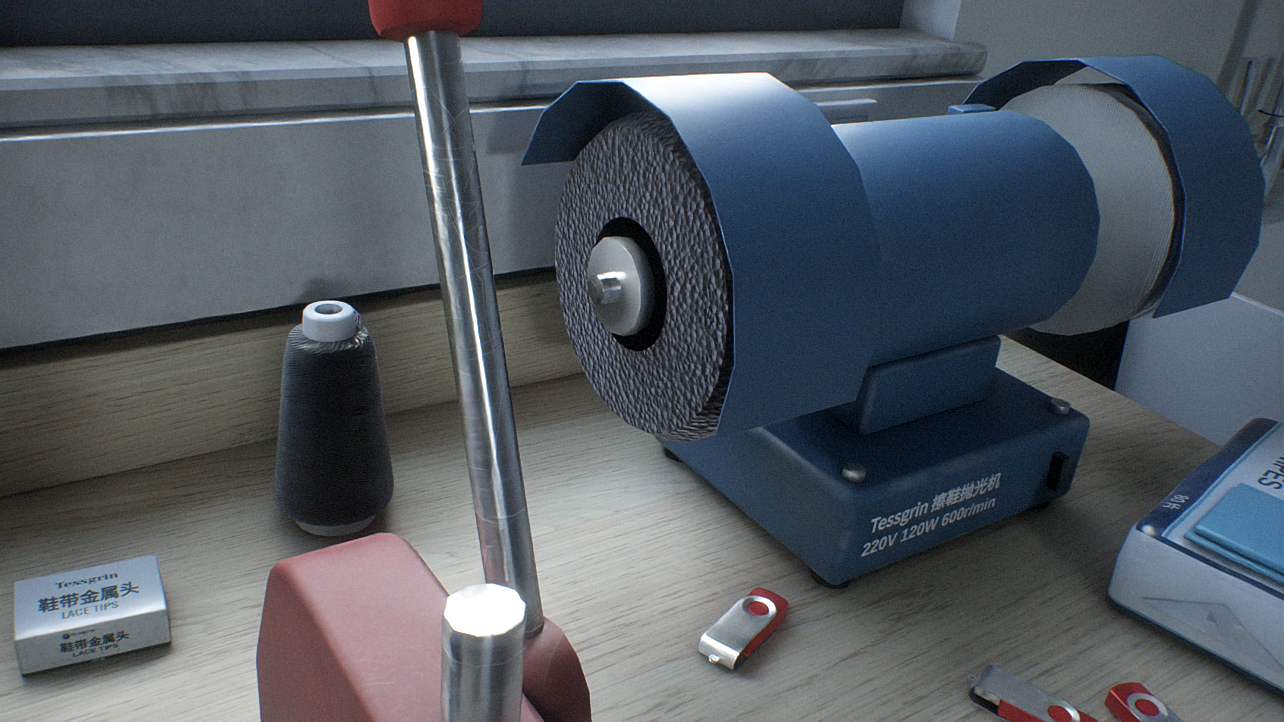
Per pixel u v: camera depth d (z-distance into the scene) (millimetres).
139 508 549
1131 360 901
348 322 508
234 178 545
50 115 501
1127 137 599
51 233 508
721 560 558
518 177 637
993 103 686
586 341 524
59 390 539
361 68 577
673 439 492
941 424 586
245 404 598
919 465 545
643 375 486
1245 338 813
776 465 552
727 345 434
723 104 438
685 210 439
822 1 829
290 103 561
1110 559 594
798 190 426
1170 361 869
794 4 815
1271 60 1130
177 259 546
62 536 524
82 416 551
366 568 266
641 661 486
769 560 562
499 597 208
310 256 585
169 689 444
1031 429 591
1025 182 540
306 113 572
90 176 507
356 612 252
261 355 591
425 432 641
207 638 472
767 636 508
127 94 516
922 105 807
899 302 496
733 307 406
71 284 523
